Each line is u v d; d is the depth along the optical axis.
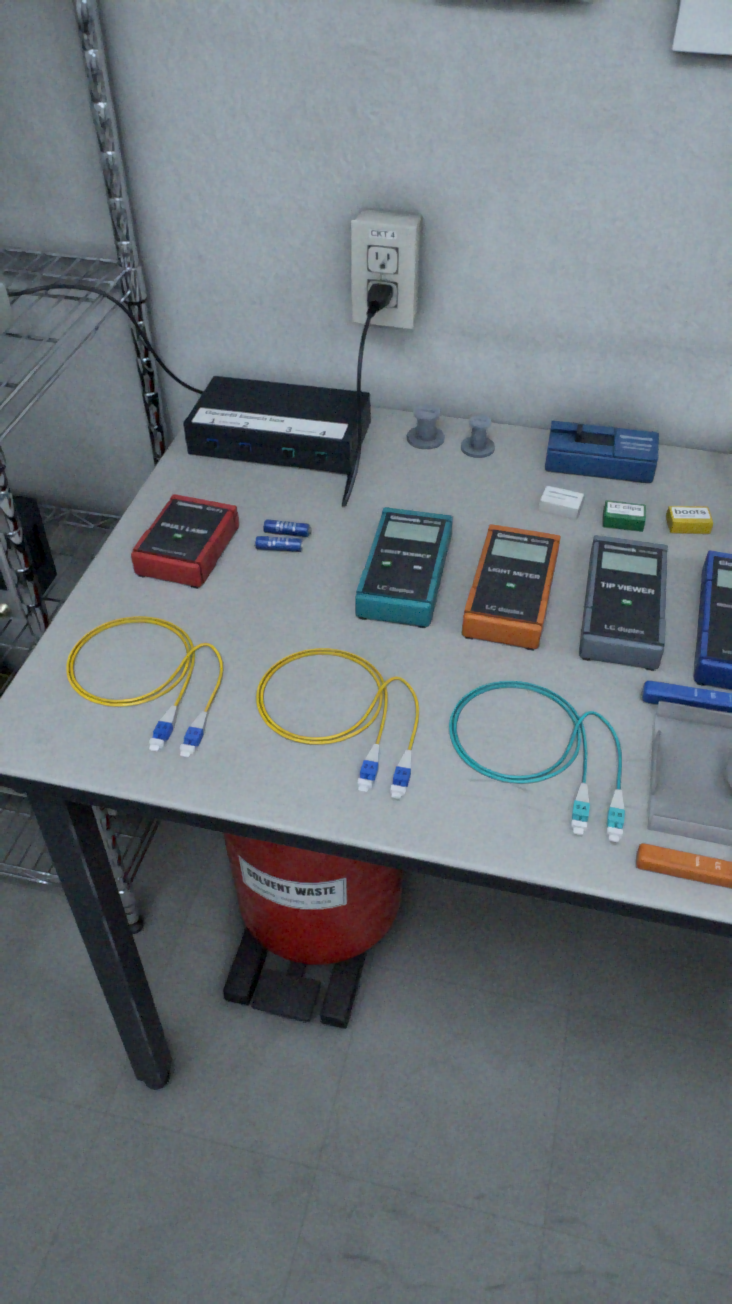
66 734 0.925
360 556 1.100
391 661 0.990
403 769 0.886
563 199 1.081
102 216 1.220
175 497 1.122
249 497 1.174
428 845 0.842
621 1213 1.345
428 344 1.234
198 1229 1.331
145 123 1.130
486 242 1.132
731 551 1.106
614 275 1.123
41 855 1.591
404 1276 1.294
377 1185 1.368
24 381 1.048
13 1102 1.445
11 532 1.061
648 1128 1.420
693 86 0.981
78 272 1.267
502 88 1.021
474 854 0.836
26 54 1.109
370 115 1.069
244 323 1.274
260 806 0.870
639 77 0.986
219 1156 1.394
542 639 1.011
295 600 1.051
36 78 1.125
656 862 0.814
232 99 1.091
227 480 1.197
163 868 1.714
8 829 1.768
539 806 0.870
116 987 1.237
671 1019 1.530
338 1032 1.516
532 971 1.584
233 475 1.203
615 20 0.959
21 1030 1.518
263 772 0.895
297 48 1.041
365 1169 1.383
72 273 1.283
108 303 1.300
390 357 1.258
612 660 0.982
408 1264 1.303
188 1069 1.477
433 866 0.839
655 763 0.878
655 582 1.023
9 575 1.306
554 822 0.858
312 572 1.082
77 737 0.923
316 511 1.155
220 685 0.968
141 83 1.102
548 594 1.015
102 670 0.981
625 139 1.027
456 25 0.993
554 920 1.646
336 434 1.177
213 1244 1.319
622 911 0.819
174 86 1.096
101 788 0.883
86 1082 1.464
